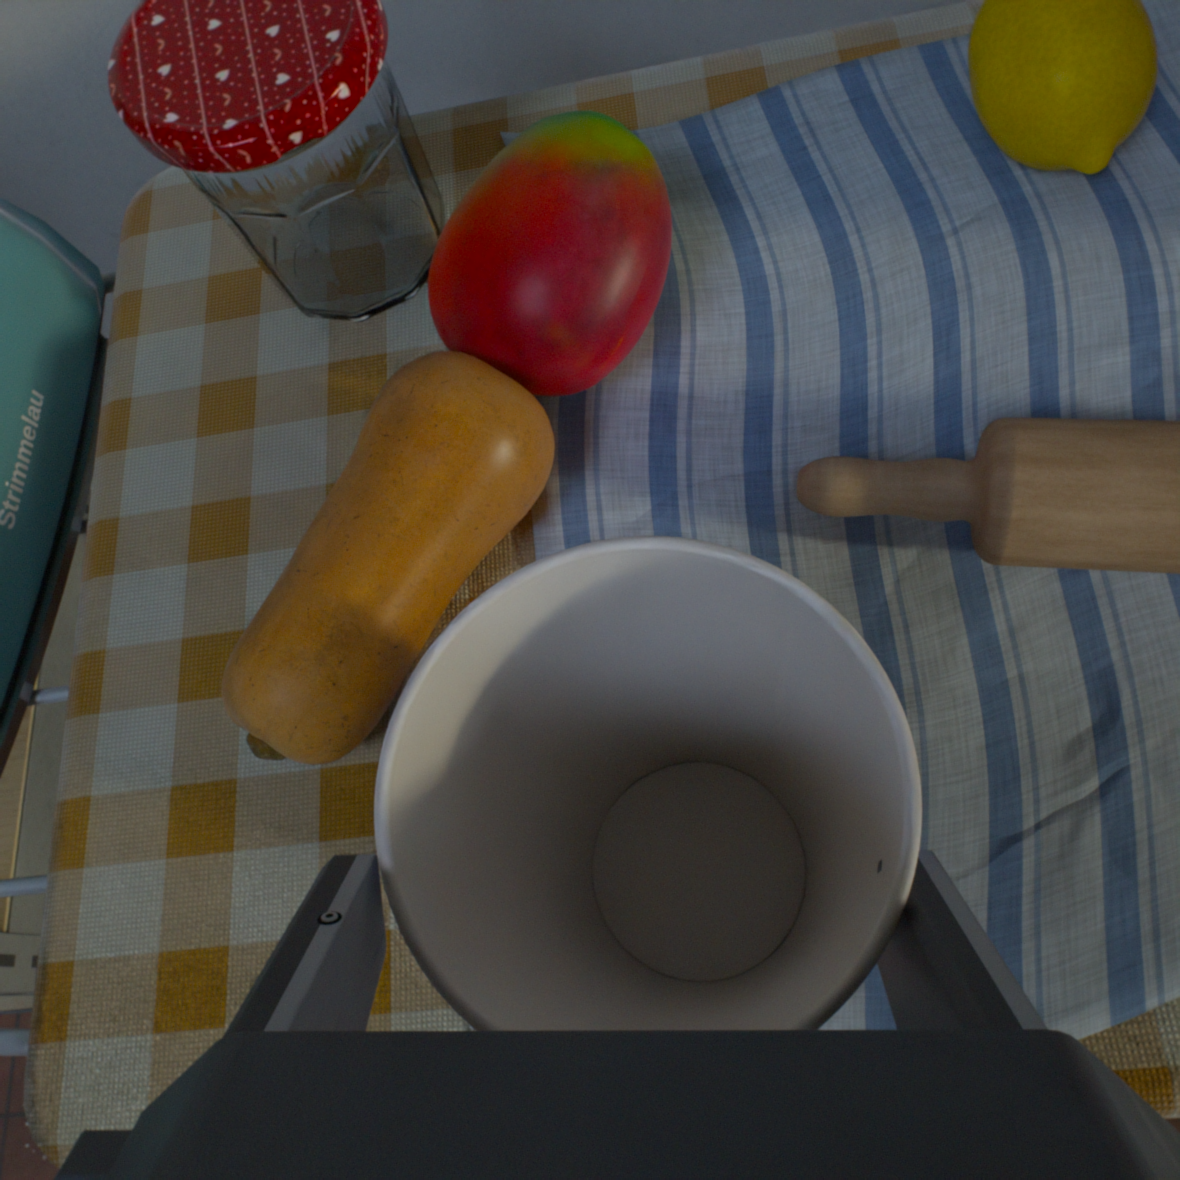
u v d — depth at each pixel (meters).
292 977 0.141
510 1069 0.107
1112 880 0.273
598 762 0.268
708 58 0.403
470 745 0.207
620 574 0.194
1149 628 0.295
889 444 0.329
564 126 0.313
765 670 0.217
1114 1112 0.101
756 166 0.376
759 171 0.375
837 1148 0.097
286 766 0.327
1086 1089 0.103
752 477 0.333
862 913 0.174
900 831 0.162
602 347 0.314
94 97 0.536
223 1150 0.099
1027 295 0.339
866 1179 0.094
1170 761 0.281
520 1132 0.100
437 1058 0.109
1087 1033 0.261
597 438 0.347
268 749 0.300
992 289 0.342
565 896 0.260
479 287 0.310
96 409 0.408
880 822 0.180
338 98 0.294
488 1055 0.109
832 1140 0.098
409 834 0.182
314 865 0.314
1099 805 0.280
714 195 0.375
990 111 0.334
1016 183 0.355
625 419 0.348
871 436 0.331
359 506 0.297
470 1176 0.095
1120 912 0.269
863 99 0.379
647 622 0.213
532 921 0.227
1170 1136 0.110
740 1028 0.178
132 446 0.383
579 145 0.308
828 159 0.372
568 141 0.309
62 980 0.315
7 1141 1.170
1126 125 0.323
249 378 0.385
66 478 0.393
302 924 0.154
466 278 0.312
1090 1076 0.105
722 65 0.399
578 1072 0.107
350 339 0.383
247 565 0.356
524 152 0.312
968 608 0.306
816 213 0.365
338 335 0.385
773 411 0.340
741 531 0.327
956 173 0.361
